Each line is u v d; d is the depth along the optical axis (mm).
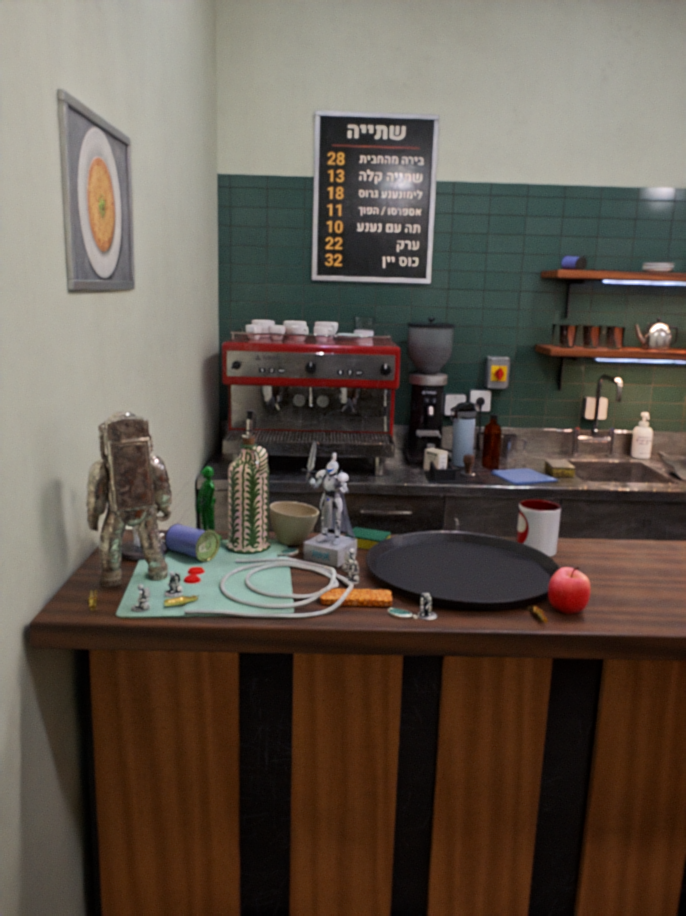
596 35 2901
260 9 2863
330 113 2937
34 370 1180
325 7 2865
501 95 2943
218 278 3080
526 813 1443
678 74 2936
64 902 1383
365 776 1420
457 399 3151
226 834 1443
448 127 2966
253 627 1158
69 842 1402
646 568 1451
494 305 3121
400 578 1352
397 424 3226
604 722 1402
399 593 1281
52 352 1255
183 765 1409
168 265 2134
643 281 2884
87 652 1378
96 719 1385
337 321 3126
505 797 1434
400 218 3034
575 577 1243
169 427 2201
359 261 3069
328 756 1409
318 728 1396
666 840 1461
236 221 3032
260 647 1164
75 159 1333
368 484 2641
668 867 1475
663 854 1468
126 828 1437
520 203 3033
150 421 1963
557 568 1382
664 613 1248
